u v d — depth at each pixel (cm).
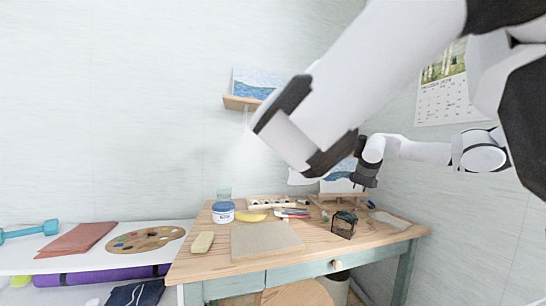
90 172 72.1
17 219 63.7
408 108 83.4
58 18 61.8
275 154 102.4
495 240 51.3
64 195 69.4
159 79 77.6
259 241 50.0
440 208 67.9
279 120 18.9
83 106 68.6
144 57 74.5
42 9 59.4
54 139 66.2
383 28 12.0
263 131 20.0
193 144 86.1
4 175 60.9
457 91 63.2
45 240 56.3
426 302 70.0
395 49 12.1
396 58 12.4
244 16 87.3
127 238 64.2
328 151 17.6
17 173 62.5
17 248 49.6
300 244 50.0
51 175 67.0
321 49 105.1
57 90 64.7
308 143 19.9
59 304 55.2
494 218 52.0
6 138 60.0
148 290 66.3
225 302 98.1
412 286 76.6
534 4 10.2
